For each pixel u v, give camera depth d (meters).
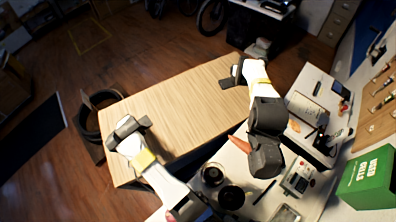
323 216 0.398
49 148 1.504
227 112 0.781
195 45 2.532
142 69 2.246
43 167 1.351
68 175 1.331
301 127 0.687
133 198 1.247
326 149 0.573
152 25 3.029
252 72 0.410
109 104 1.772
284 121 0.287
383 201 0.194
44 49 2.979
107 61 2.418
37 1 2.997
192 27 2.888
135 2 3.863
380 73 0.546
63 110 1.852
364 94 0.634
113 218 1.121
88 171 1.378
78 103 1.918
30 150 1.460
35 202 1.089
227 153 0.640
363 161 0.297
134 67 2.283
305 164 0.543
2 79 1.424
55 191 1.206
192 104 0.817
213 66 0.978
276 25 1.705
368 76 0.704
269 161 0.262
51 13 3.466
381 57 0.617
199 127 0.739
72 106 1.890
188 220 0.271
